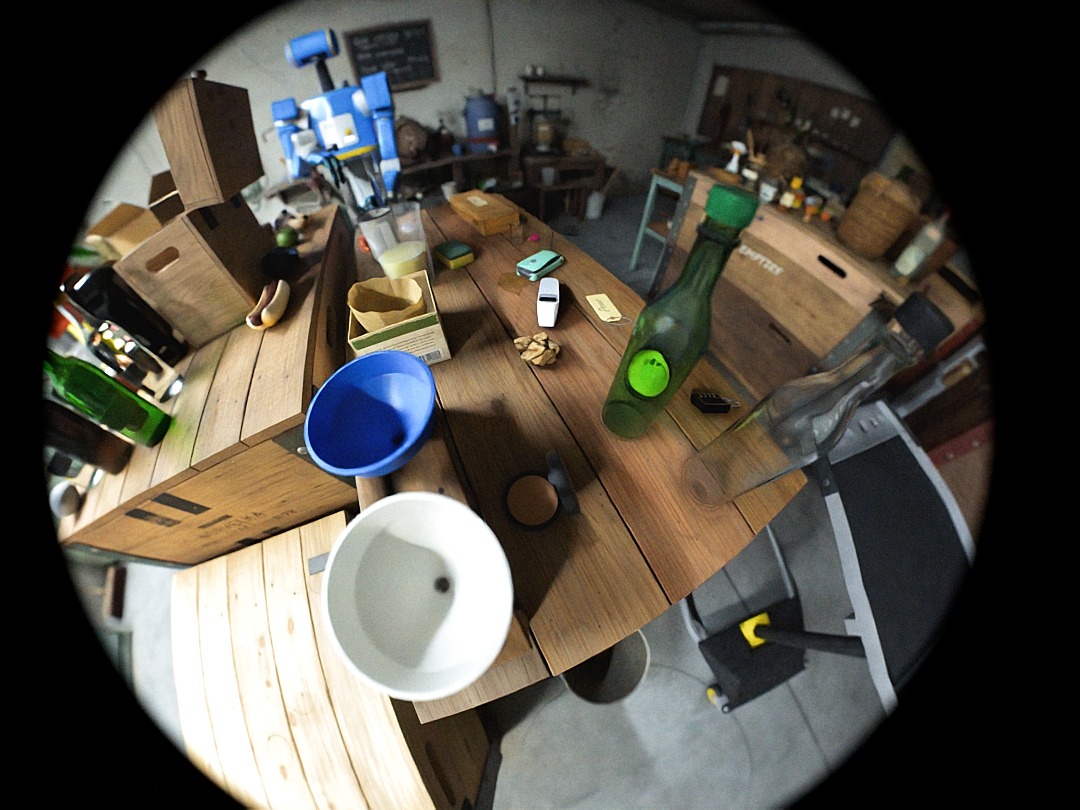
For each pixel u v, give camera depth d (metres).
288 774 0.235
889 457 0.367
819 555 0.846
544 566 0.274
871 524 0.307
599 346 0.442
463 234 0.704
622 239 2.313
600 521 0.297
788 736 0.492
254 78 0.932
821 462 0.368
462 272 0.584
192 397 0.350
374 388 0.271
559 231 2.405
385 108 0.791
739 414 0.363
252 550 0.475
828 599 0.740
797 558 0.859
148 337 0.336
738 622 0.771
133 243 0.367
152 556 0.364
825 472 0.357
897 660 0.177
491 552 0.181
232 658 0.343
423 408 0.261
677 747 0.563
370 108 0.751
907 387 1.175
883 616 0.223
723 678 0.602
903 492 0.323
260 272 0.477
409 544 0.198
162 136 0.156
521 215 0.769
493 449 0.351
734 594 0.830
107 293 0.234
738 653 0.631
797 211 0.868
